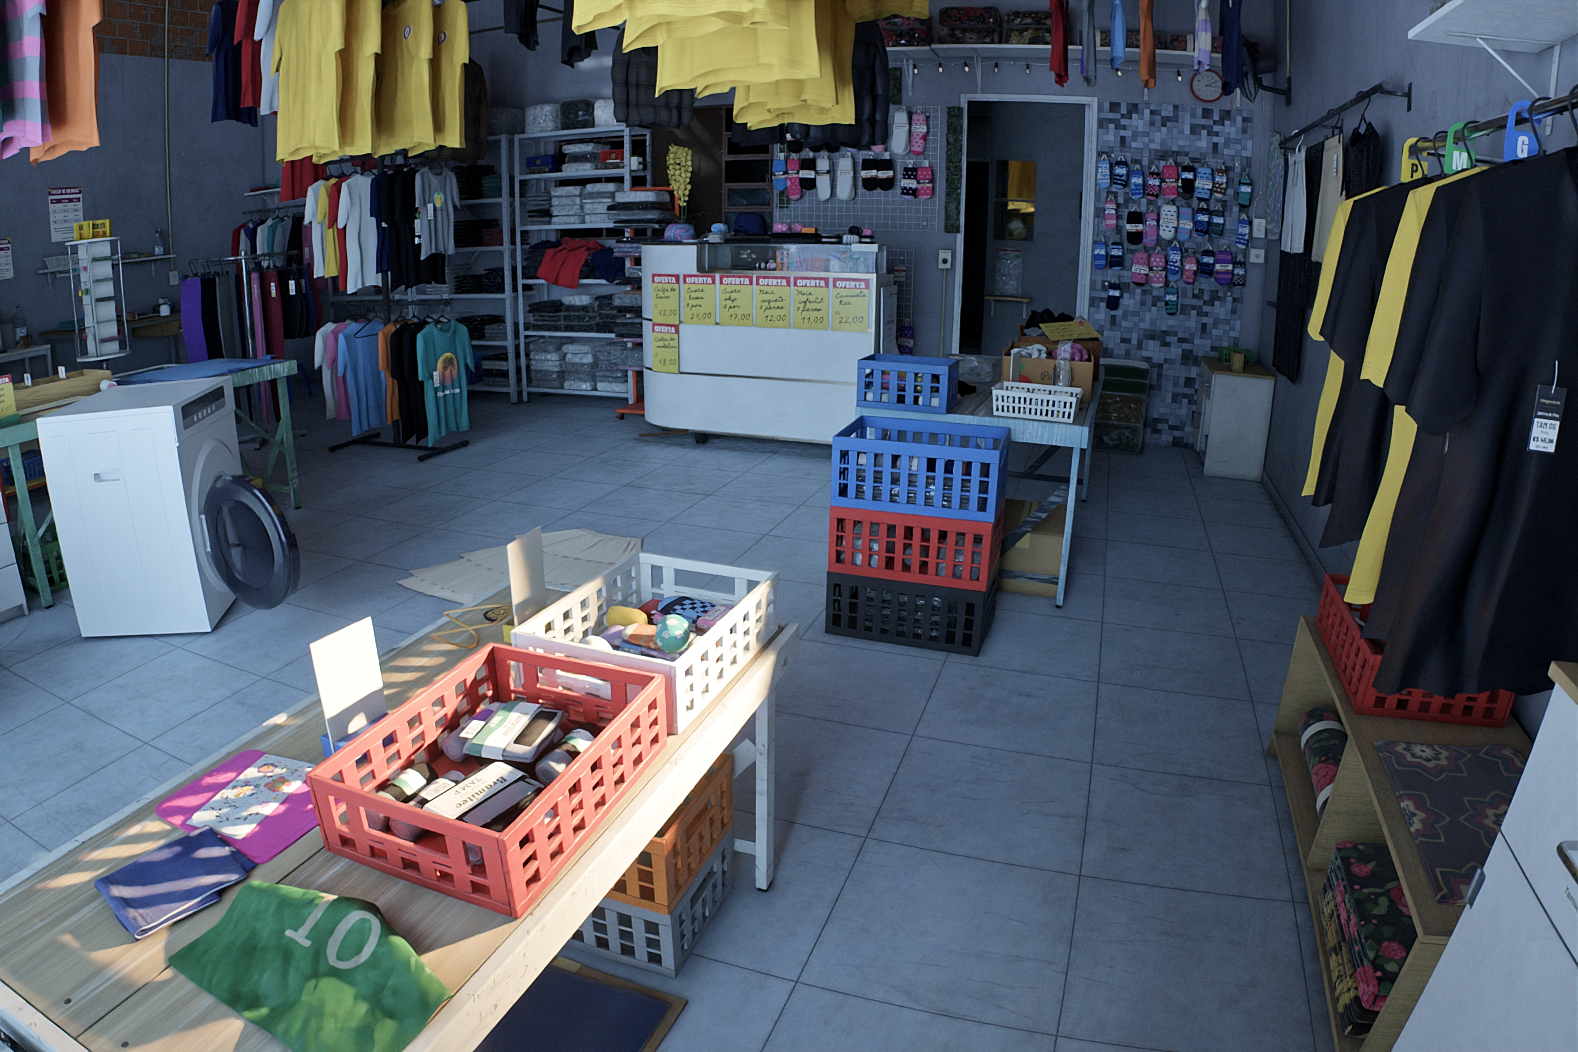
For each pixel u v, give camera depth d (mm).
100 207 5842
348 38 3109
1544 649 968
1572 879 631
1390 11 2419
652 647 1410
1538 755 740
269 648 2643
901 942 1557
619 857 1024
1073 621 2937
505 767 1034
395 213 4500
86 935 750
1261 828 1817
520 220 6587
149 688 2334
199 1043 650
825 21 2509
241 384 3609
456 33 3483
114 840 908
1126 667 2609
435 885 896
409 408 4969
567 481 4541
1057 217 6445
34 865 835
